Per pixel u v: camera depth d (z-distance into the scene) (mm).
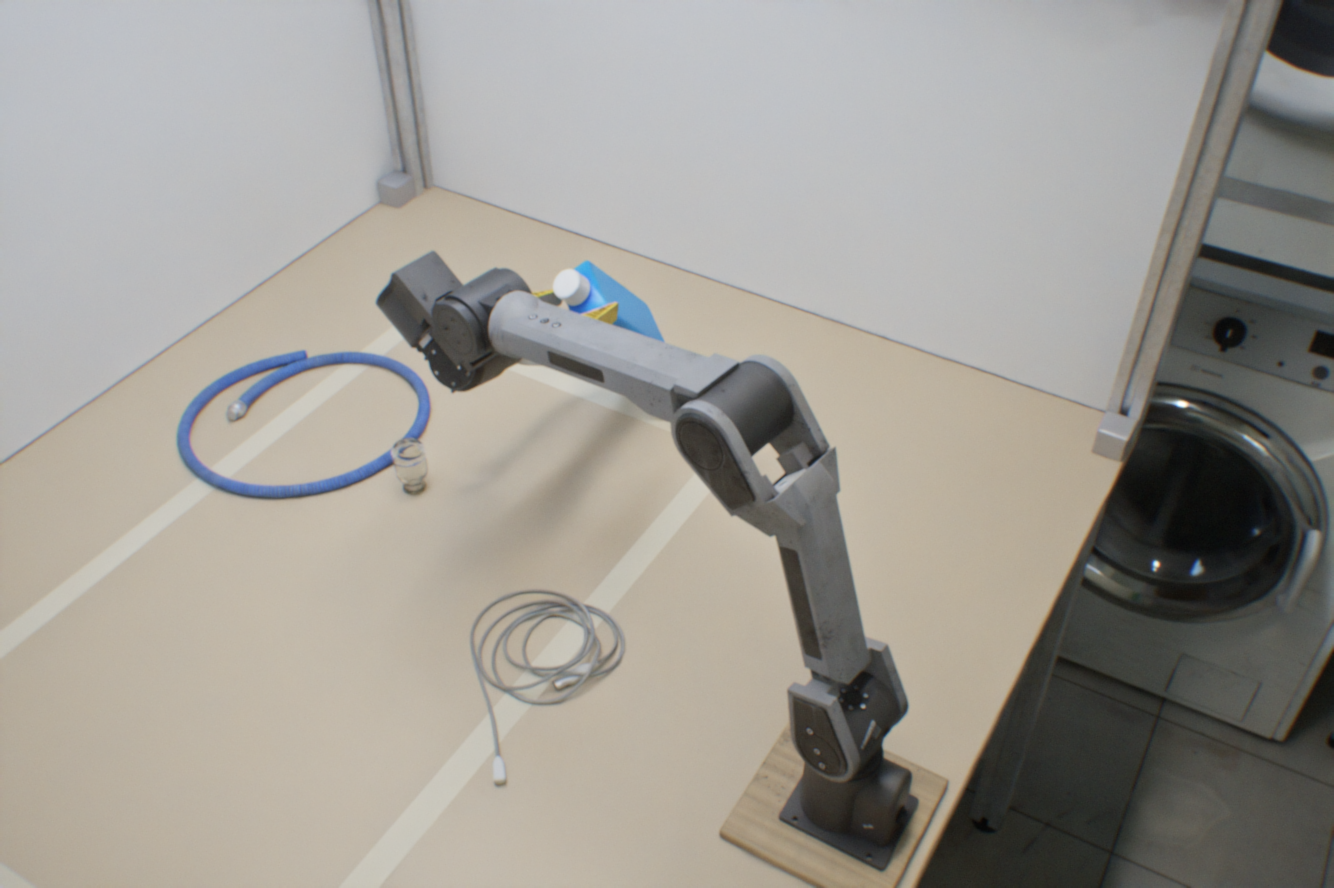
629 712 1231
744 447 915
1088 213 1422
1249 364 1796
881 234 1579
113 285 1535
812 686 1021
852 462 1493
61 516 1421
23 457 1492
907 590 1347
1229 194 1674
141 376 1603
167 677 1259
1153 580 2096
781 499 920
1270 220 1667
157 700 1239
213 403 1565
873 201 1557
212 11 1521
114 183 1486
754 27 1502
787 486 947
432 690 1249
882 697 1049
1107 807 2110
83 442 1512
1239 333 1756
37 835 1131
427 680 1258
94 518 1419
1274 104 1536
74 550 1384
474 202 1908
